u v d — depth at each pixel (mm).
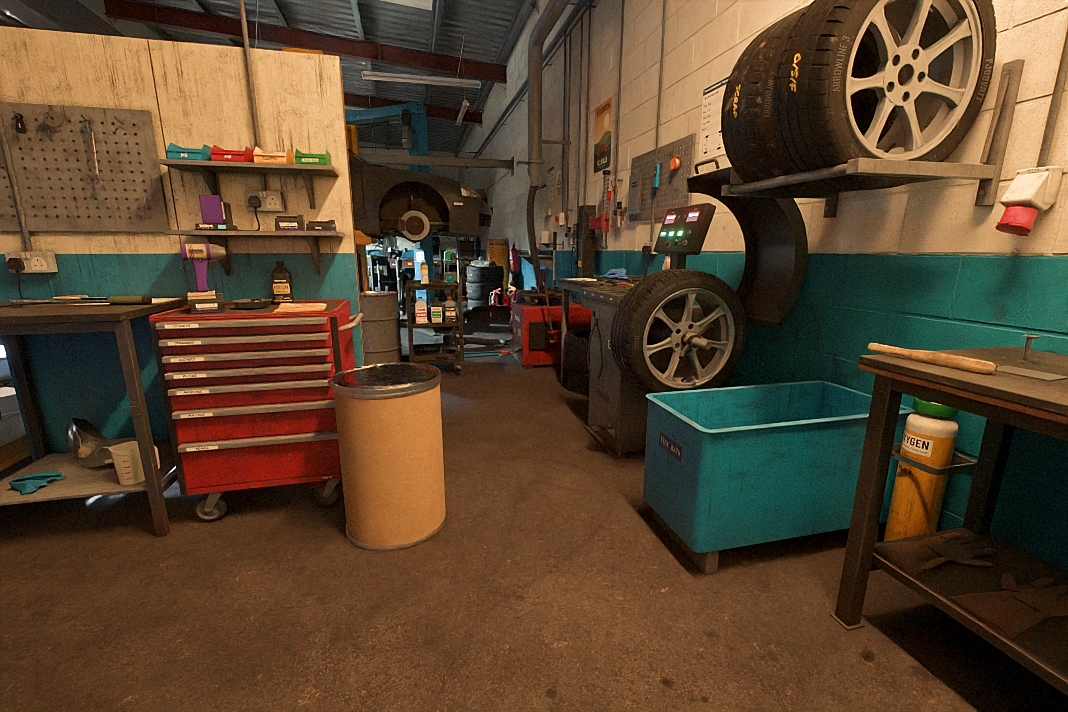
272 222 2234
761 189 1785
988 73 1468
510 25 7234
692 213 2580
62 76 1938
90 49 1941
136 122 2013
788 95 1476
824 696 1241
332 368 1978
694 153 3076
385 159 7797
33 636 1434
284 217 2104
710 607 1549
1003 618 1152
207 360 1830
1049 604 1192
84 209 2036
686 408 1994
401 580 1675
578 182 5026
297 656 1363
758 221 2416
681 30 3148
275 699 1233
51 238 2047
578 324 4648
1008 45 1462
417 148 8825
